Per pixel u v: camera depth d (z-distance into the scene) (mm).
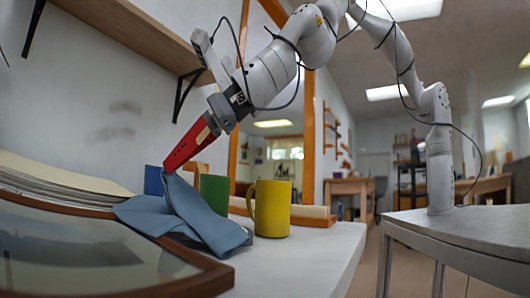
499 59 2147
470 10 1627
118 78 666
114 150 632
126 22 567
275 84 359
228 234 291
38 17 371
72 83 502
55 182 244
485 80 2836
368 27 579
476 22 1736
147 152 757
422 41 2372
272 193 403
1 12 235
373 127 5599
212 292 152
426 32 2197
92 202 308
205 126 334
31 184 196
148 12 790
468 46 2173
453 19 1852
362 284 1638
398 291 1346
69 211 190
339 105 4011
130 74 713
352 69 3320
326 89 3204
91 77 568
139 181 709
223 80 366
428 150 521
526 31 1369
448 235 269
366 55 2904
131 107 711
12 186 158
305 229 480
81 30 528
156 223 255
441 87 512
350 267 267
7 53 275
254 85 342
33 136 363
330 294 170
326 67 3334
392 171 5045
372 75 3421
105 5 484
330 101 3372
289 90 4294
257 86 343
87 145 540
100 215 235
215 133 347
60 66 460
